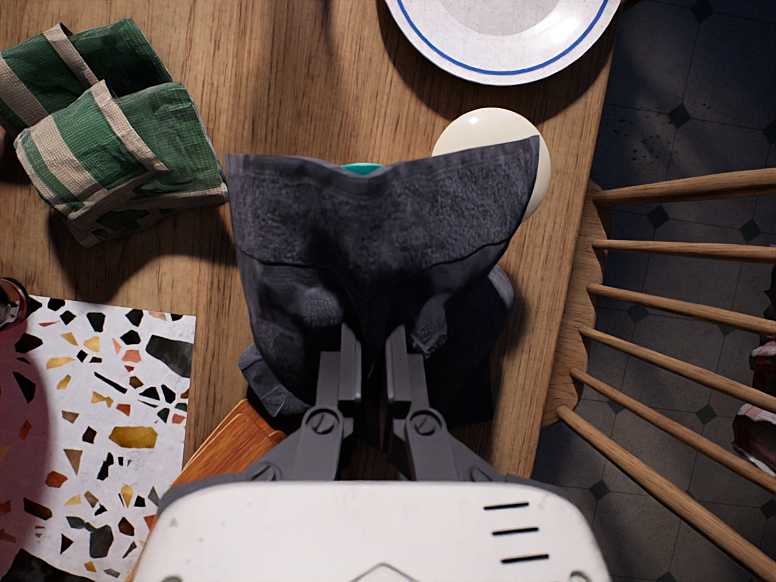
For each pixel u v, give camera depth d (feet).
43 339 1.258
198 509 0.353
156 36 1.176
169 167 1.114
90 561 1.347
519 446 1.369
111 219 1.160
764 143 3.775
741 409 1.726
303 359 0.631
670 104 3.697
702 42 3.647
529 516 0.370
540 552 0.350
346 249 0.513
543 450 4.027
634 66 3.644
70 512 1.325
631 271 3.858
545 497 0.384
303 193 0.539
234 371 1.298
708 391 4.032
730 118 3.735
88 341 1.265
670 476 4.120
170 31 1.176
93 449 1.304
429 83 1.224
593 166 3.730
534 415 1.359
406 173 0.531
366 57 1.207
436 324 0.610
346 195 0.486
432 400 0.824
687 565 4.244
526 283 1.306
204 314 1.273
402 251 0.539
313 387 0.657
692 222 3.830
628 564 4.213
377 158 1.242
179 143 1.097
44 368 1.268
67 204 1.074
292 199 0.551
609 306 3.888
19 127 1.116
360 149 1.237
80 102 1.062
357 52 1.205
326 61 1.204
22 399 1.276
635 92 3.671
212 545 0.334
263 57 1.195
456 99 1.232
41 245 1.228
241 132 1.216
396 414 0.508
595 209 2.283
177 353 1.281
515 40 1.193
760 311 3.961
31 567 1.341
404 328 0.583
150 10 1.167
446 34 1.172
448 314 0.628
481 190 0.620
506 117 1.021
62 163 1.048
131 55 1.087
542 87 1.239
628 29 3.606
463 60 1.172
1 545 1.327
